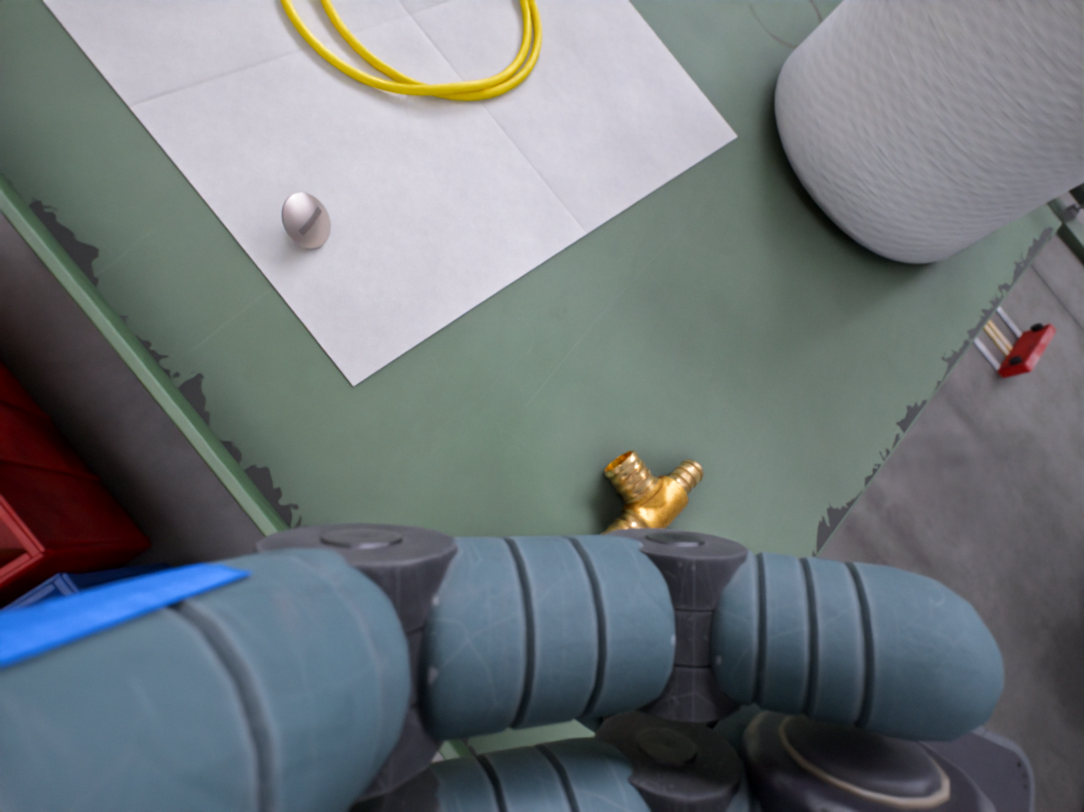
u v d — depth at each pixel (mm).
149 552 752
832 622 75
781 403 268
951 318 330
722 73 319
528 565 75
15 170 184
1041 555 1344
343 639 51
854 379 289
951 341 324
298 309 202
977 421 1397
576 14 291
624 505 219
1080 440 1518
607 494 225
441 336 219
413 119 240
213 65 216
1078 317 1676
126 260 188
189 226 198
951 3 222
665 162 284
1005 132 231
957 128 238
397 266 220
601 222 259
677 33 315
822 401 277
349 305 209
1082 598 1352
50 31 199
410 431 205
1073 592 1347
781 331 281
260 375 192
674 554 82
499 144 252
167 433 796
